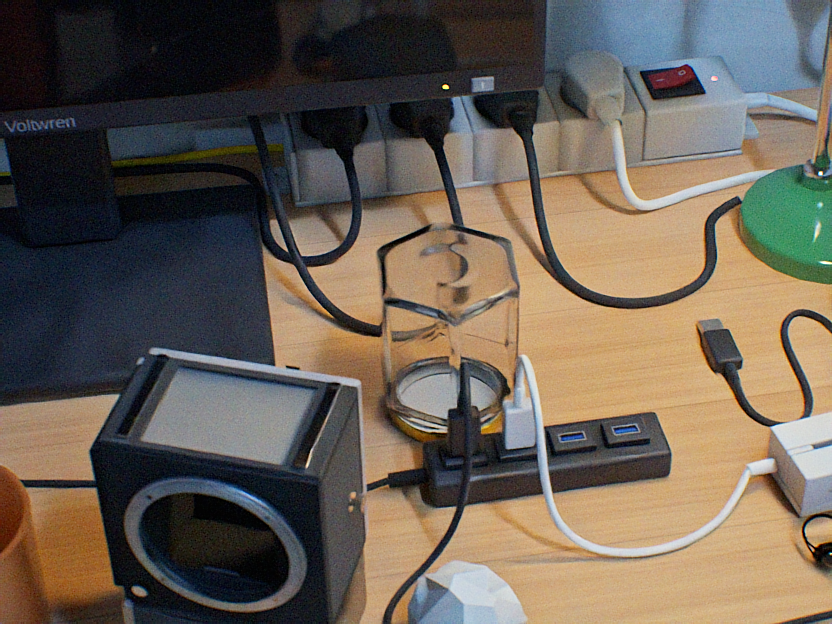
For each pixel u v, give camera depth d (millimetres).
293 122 1103
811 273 1036
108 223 1049
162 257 1046
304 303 1035
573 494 913
